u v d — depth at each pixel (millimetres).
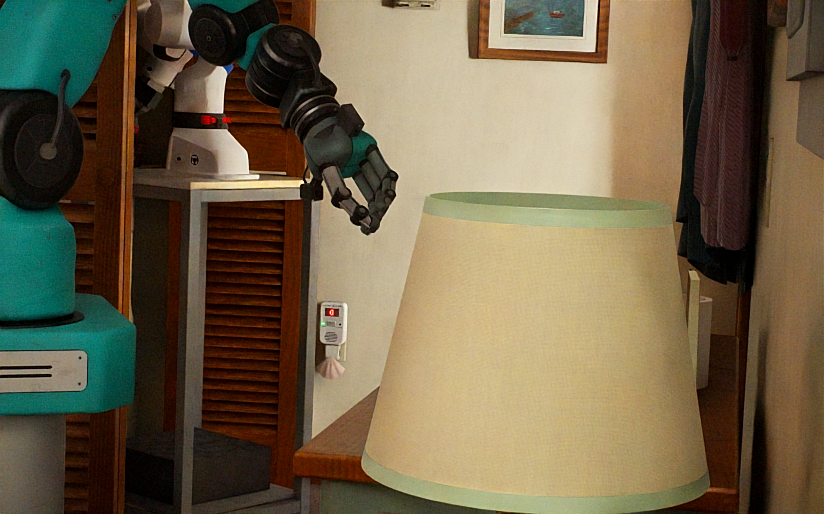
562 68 4500
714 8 2549
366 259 4650
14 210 1577
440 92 4570
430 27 4560
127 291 3188
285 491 3744
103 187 3124
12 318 1574
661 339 779
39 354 1549
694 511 1411
